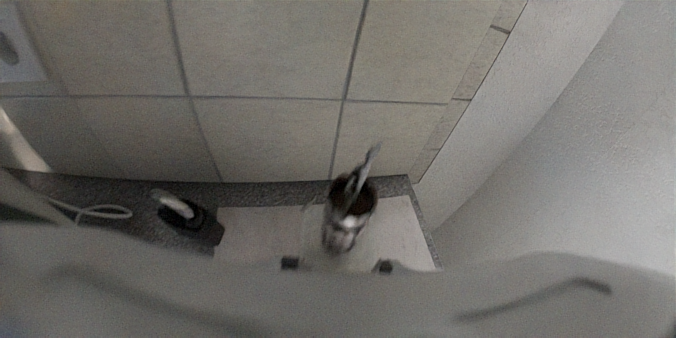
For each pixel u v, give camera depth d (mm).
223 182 275
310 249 97
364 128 280
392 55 220
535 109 385
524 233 431
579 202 332
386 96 254
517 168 465
